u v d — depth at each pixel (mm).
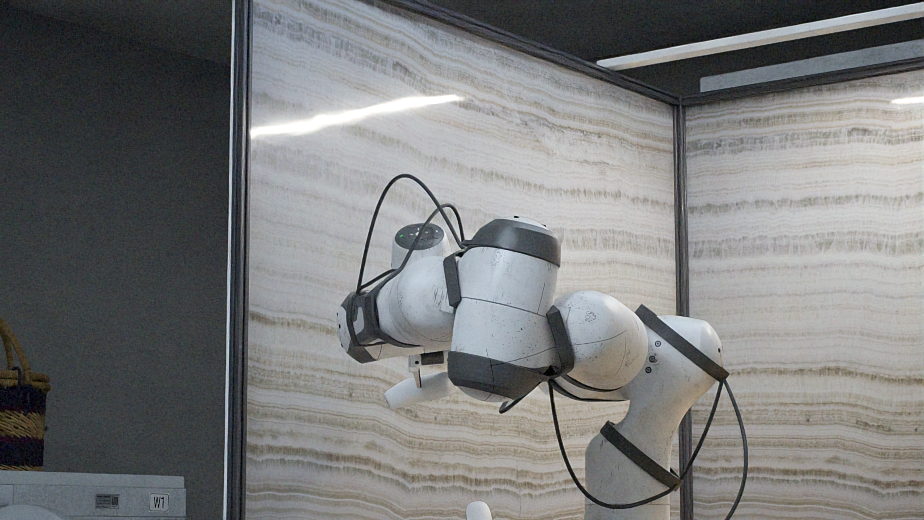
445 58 3148
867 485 3434
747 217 3651
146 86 5620
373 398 2913
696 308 3696
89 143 5421
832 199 3545
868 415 3449
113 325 5429
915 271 3426
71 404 5279
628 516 2366
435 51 3127
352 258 2902
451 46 3165
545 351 2162
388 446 2933
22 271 5185
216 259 5786
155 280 5576
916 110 3462
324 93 2883
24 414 4138
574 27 5464
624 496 2373
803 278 3562
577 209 3440
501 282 2133
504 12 5307
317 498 2786
